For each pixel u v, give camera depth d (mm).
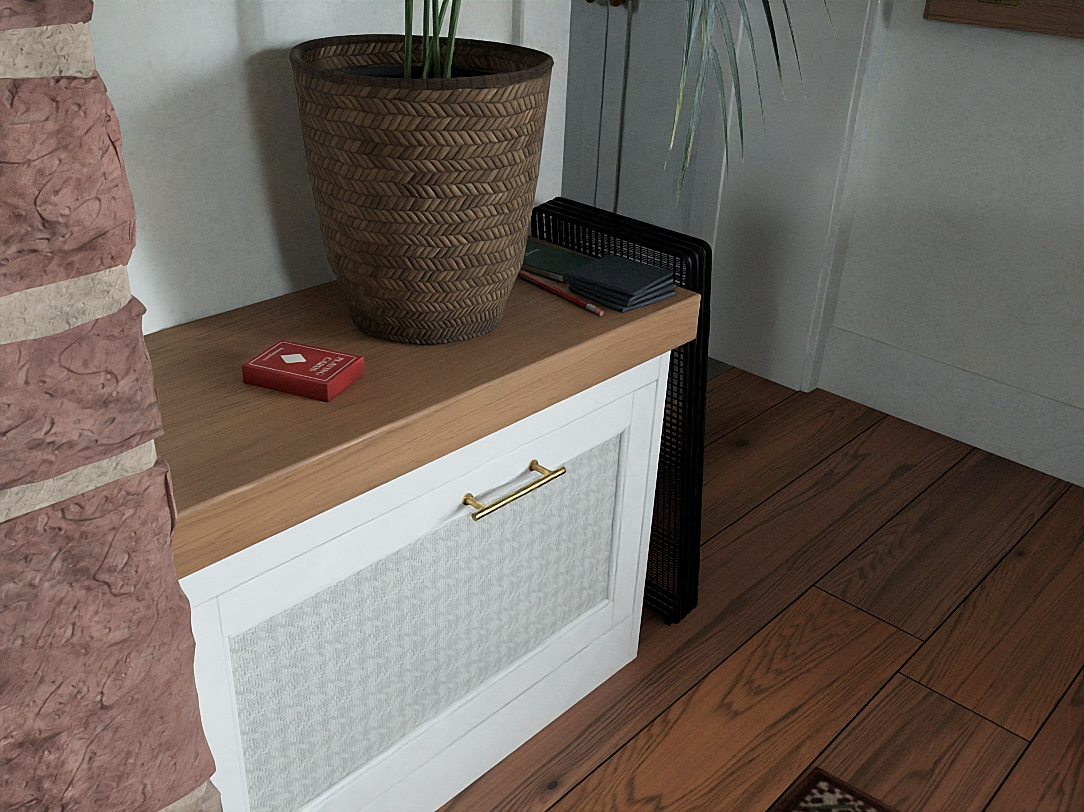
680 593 1512
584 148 2693
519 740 1333
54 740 613
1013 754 1364
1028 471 2025
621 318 1143
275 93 1070
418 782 1194
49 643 588
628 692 1436
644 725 1382
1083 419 1943
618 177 2657
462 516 1095
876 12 1921
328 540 944
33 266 512
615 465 1289
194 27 982
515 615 1240
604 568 1359
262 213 1110
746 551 1747
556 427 1148
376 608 1043
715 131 2218
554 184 1417
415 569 1068
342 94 914
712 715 1404
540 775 1299
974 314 2039
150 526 616
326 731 1053
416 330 1045
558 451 1169
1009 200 1924
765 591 1652
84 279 538
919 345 2140
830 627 1579
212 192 1057
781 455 2041
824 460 2030
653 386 1272
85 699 617
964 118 1932
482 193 962
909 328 2143
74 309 539
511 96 929
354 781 1106
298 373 946
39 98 484
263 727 982
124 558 606
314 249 1177
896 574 1707
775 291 2256
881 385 2208
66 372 544
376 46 1093
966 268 2021
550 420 1135
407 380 985
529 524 1193
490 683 1239
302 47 1008
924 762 1345
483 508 1052
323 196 997
